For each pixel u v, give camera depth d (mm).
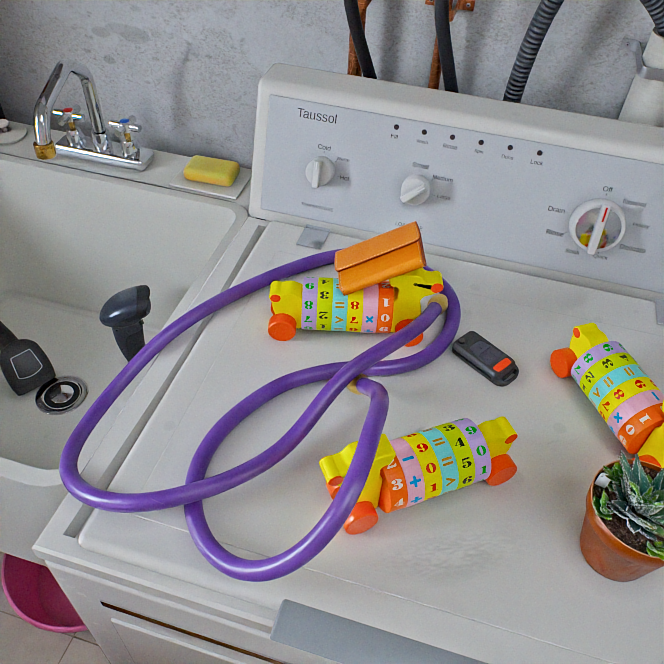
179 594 561
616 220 786
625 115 872
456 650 524
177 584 565
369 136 840
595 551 552
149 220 1104
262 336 754
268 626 548
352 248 724
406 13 930
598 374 656
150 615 624
